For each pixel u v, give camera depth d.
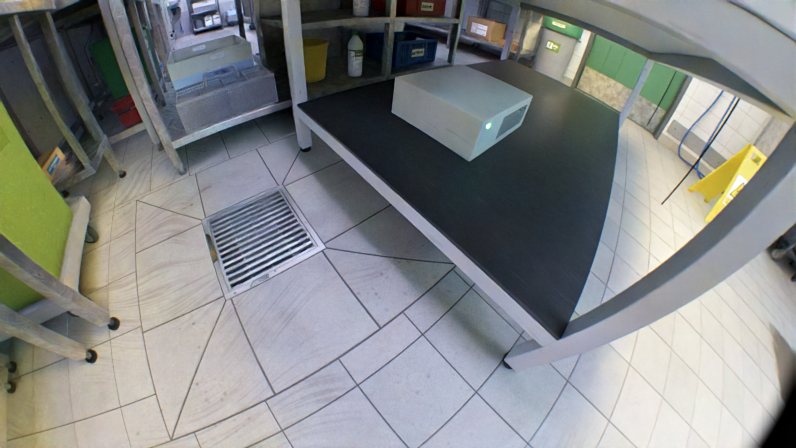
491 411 0.359
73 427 0.194
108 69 1.110
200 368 0.422
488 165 0.634
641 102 1.523
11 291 0.225
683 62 0.286
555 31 1.654
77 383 0.283
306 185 0.902
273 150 1.057
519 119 0.764
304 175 0.942
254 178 0.925
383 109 0.854
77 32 1.257
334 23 0.952
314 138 1.127
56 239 0.399
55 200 0.441
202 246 0.686
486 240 0.454
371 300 0.590
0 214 0.215
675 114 1.181
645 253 0.598
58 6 0.412
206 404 0.360
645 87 1.431
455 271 0.646
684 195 0.838
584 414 0.288
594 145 0.761
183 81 1.113
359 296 0.598
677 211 0.742
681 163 1.148
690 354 0.254
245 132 1.169
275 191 0.879
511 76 1.311
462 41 3.111
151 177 0.910
